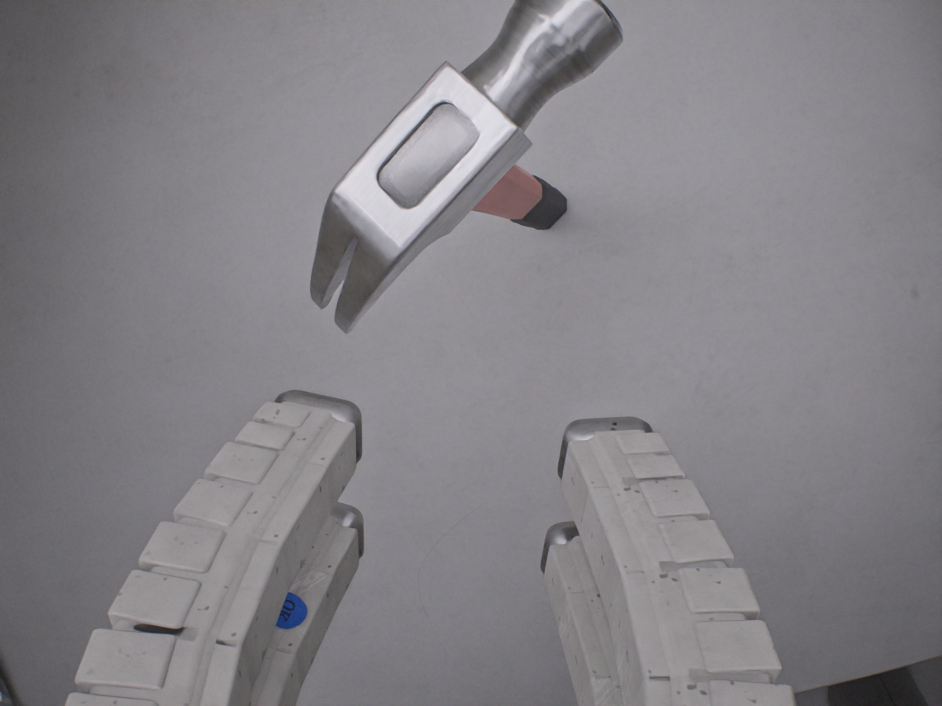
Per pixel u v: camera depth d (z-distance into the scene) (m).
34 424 0.621
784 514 0.501
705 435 0.505
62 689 0.664
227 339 0.568
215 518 0.123
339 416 0.153
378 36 0.511
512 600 0.551
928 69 0.439
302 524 0.130
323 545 0.161
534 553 0.542
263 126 0.538
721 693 0.099
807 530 0.499
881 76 0.447
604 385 0.514
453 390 0.537
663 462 0.144
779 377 0.489
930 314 0.462
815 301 0.477
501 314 0.522
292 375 0.561
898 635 0.495
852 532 0.492
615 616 0.122
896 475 0.481
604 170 0.494
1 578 0.659
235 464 0.136
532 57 0.179
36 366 0.611
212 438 0.583
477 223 0.516
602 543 0.131
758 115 0.468
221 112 0.543
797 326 0.482
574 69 0.182
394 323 0.539
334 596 0.158
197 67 0.542
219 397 0.576
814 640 0.508
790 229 0.474
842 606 0.501
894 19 0.439
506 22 0.183
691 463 0.510
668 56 0.474
